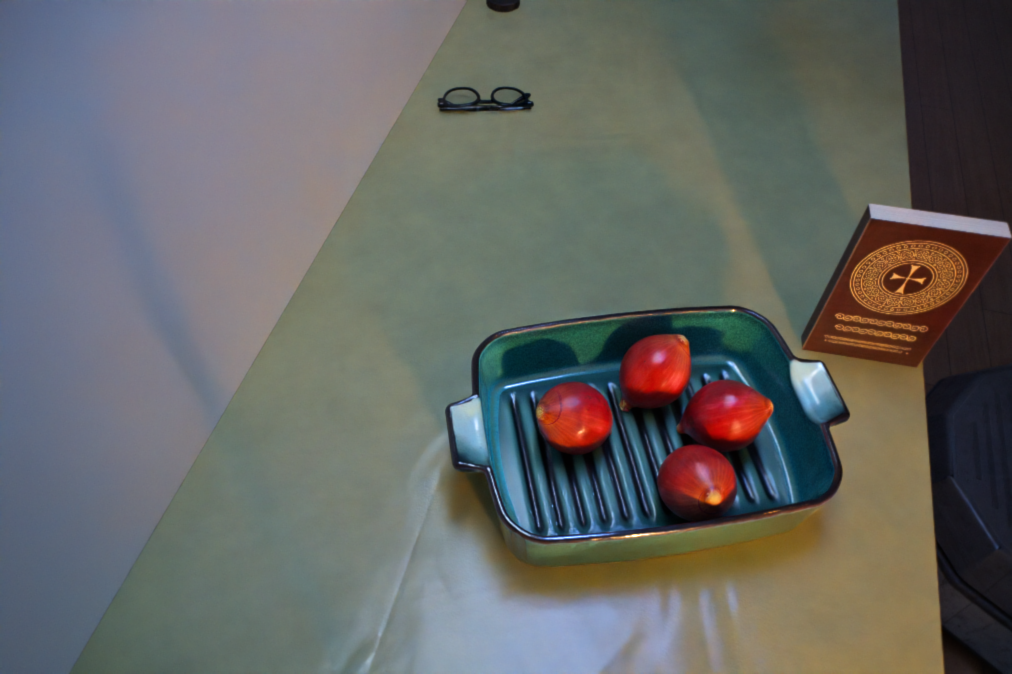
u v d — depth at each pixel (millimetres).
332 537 744
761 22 1333
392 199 1036
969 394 1419
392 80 1087
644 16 1334
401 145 1105
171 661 672
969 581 1267
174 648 678
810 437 761
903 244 760
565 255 982
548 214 1027
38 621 608
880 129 1159
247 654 677
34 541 583
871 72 1249
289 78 801
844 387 869
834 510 776
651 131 1140
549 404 752
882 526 767
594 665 679
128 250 613
